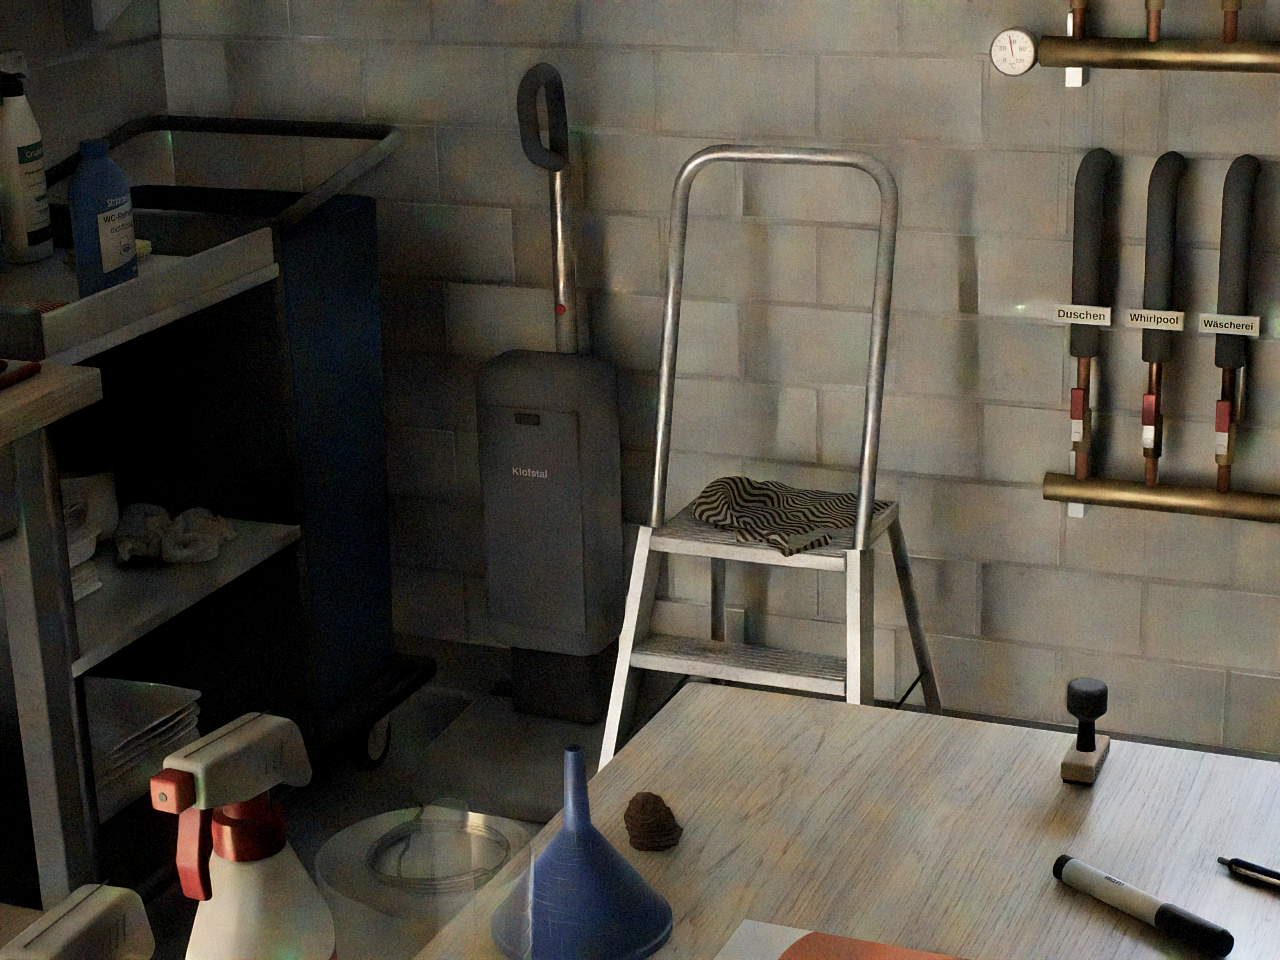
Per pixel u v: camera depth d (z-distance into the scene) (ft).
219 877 3.595
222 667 11.276
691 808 5.371
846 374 11.495
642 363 11.926
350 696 11.720
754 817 5.317
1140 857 5.073
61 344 9.083
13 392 8.315
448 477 12.603
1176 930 4.700
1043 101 10.696
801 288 11.452
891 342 11.350
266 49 12.245
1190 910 4.846
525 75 11.052
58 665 8.856
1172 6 10.339
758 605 12.084
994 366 11.178
